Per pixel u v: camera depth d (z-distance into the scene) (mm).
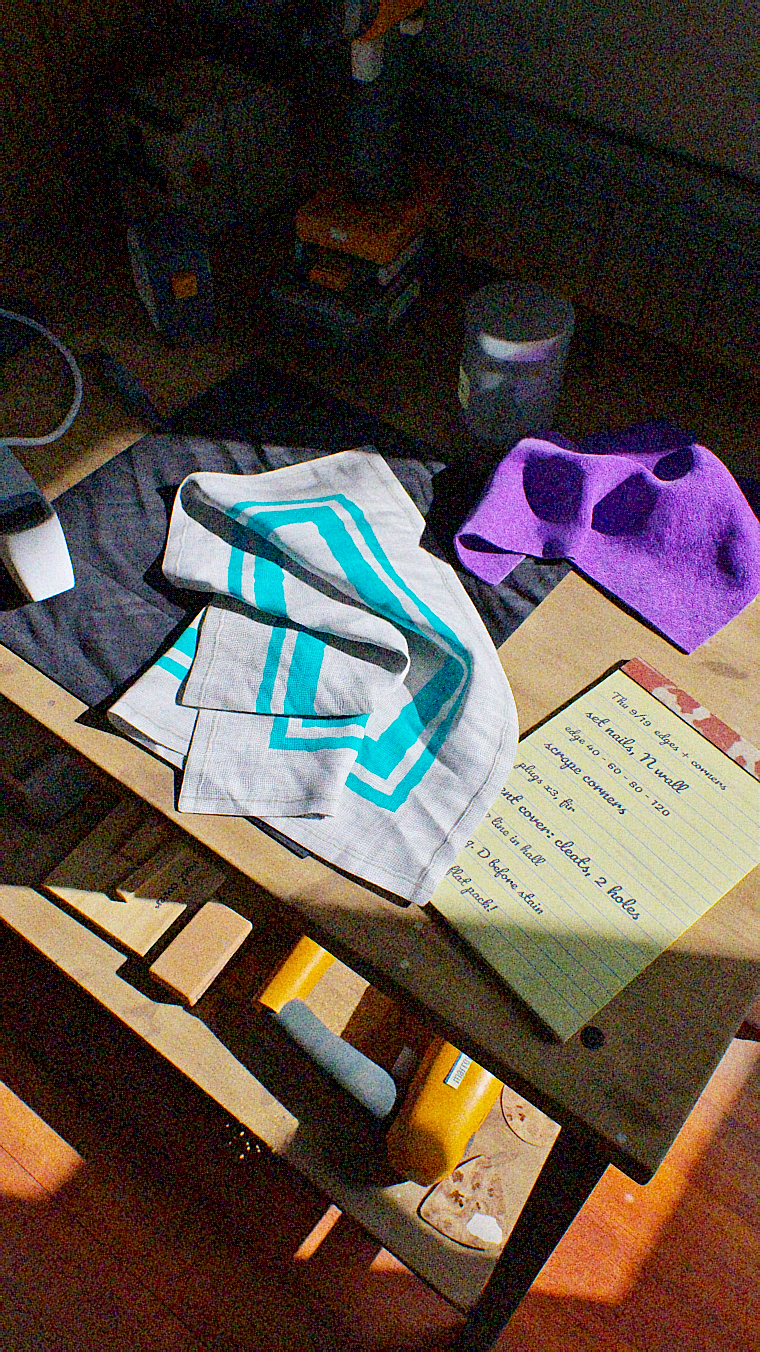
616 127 767
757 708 602
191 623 622
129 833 1342
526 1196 1107
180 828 551
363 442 732
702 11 685
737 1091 1313
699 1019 493
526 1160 1128
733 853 541
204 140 815
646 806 557
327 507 675
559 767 571
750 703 604
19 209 840
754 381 782
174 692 595
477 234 896
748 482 697
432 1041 1147
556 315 679
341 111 903
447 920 517
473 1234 1081
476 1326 1000
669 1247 1207
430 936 516
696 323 824
